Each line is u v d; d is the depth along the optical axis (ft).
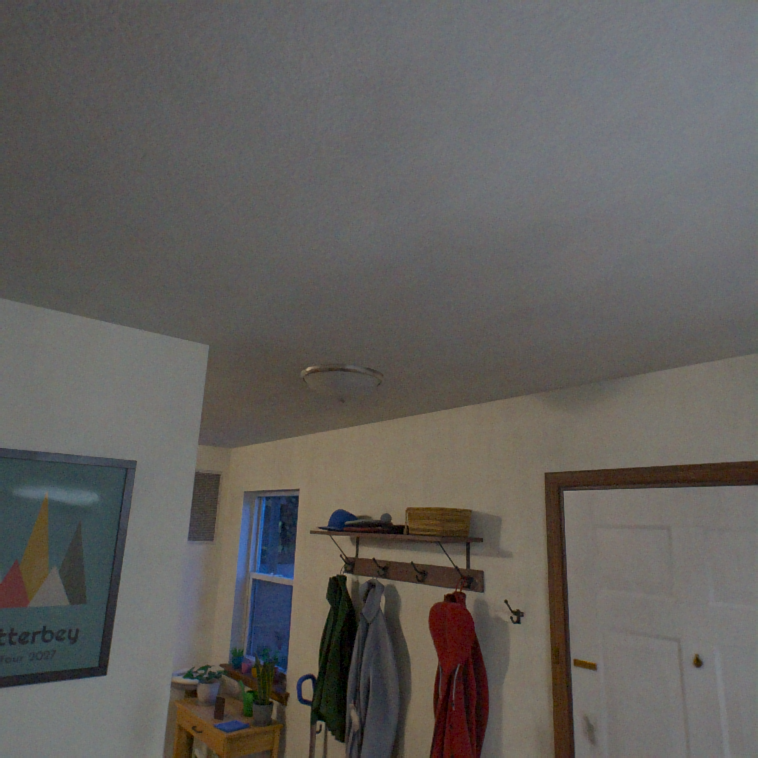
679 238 3.781
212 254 4.250
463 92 2.589
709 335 5.559
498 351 6.291
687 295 4.663
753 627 5.612
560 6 2.149
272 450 13.703
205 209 3.639
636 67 2.416
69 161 3.198
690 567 6.149
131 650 5.430
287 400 9.179
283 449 13.308
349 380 7.104
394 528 8.754
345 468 11.297
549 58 2.386
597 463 7.196
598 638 6.783
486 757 7.652
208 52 2.419
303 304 5.151
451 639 7.724
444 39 2.313
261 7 2.199
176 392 6.125
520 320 5.347
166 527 5.821
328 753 10.130
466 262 4.229
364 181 3.283
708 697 5.798
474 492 8.650
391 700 8.914
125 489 5.551
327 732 10.255
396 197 3.430
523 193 3.343
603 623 6.765
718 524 6.016
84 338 5.650
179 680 12.749
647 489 6.655
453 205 3.493
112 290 4.992
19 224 3.913
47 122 2.887
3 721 4.749
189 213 3.694
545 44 2.319
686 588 6.141
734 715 5.613
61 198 3.573
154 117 2.823
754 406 5.959
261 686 11.197
